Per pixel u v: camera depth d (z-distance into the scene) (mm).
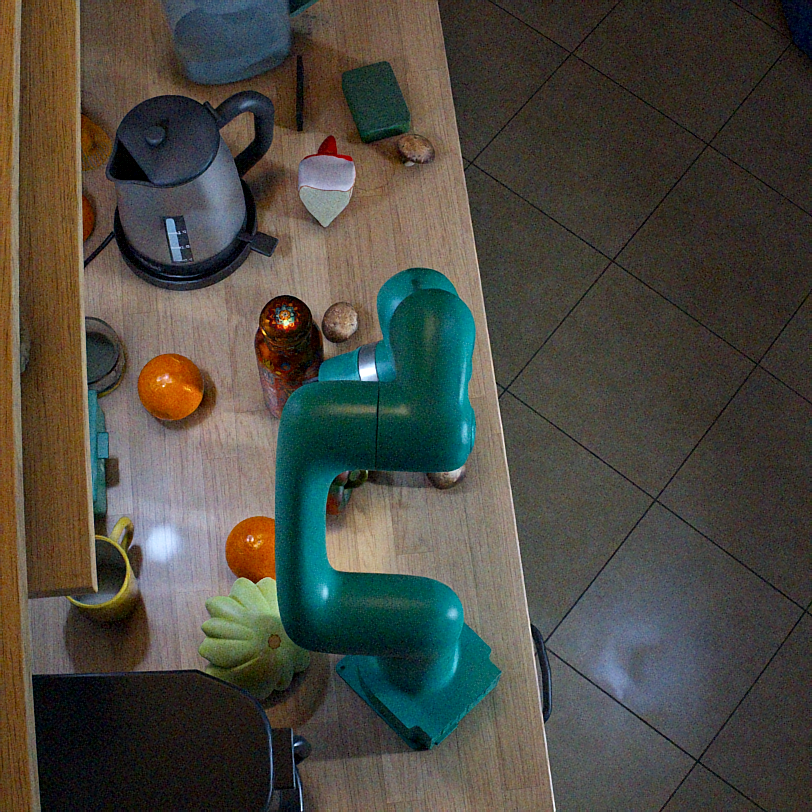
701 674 2630
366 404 1378
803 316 2886
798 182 2995
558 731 2591
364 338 1869
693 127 3036
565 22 3123
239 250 1889
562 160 3000
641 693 2617
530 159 2999
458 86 3059
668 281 2907
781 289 2906
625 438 2789
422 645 1466
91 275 1895
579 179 2985
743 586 2690
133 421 1825
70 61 1389
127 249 1889
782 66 3097
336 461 1387
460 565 1768
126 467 1804
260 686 1665
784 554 2713
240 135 1972
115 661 1718
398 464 1390
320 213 1885
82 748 1356
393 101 1957
